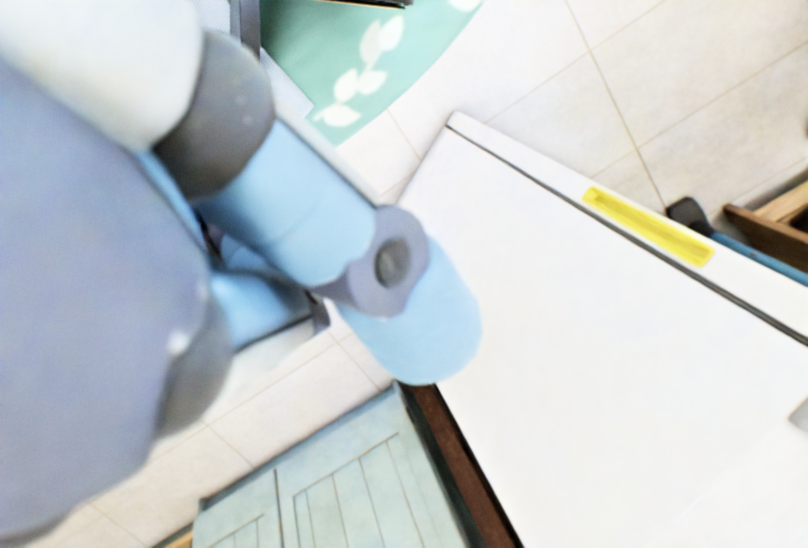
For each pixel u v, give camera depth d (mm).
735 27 1230
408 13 273
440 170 1172
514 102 1252
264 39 271
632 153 1327
